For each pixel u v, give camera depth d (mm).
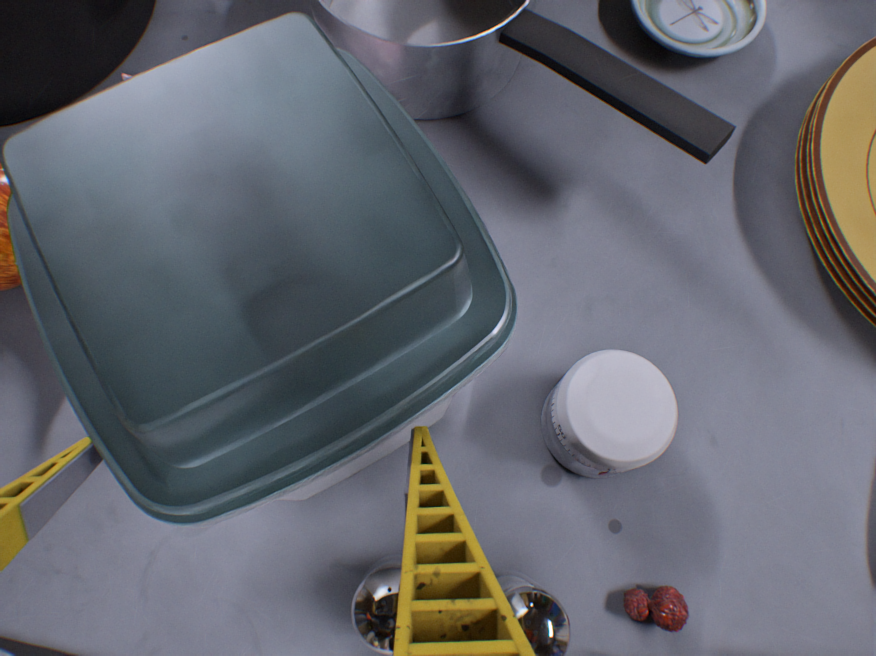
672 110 345
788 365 398
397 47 374
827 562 363
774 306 410
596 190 432
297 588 349
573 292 408
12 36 373
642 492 371
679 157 442
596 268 414
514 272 411
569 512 367
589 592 354
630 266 415
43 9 374
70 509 358
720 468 377
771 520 369
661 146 444
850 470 380
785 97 460
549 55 369
